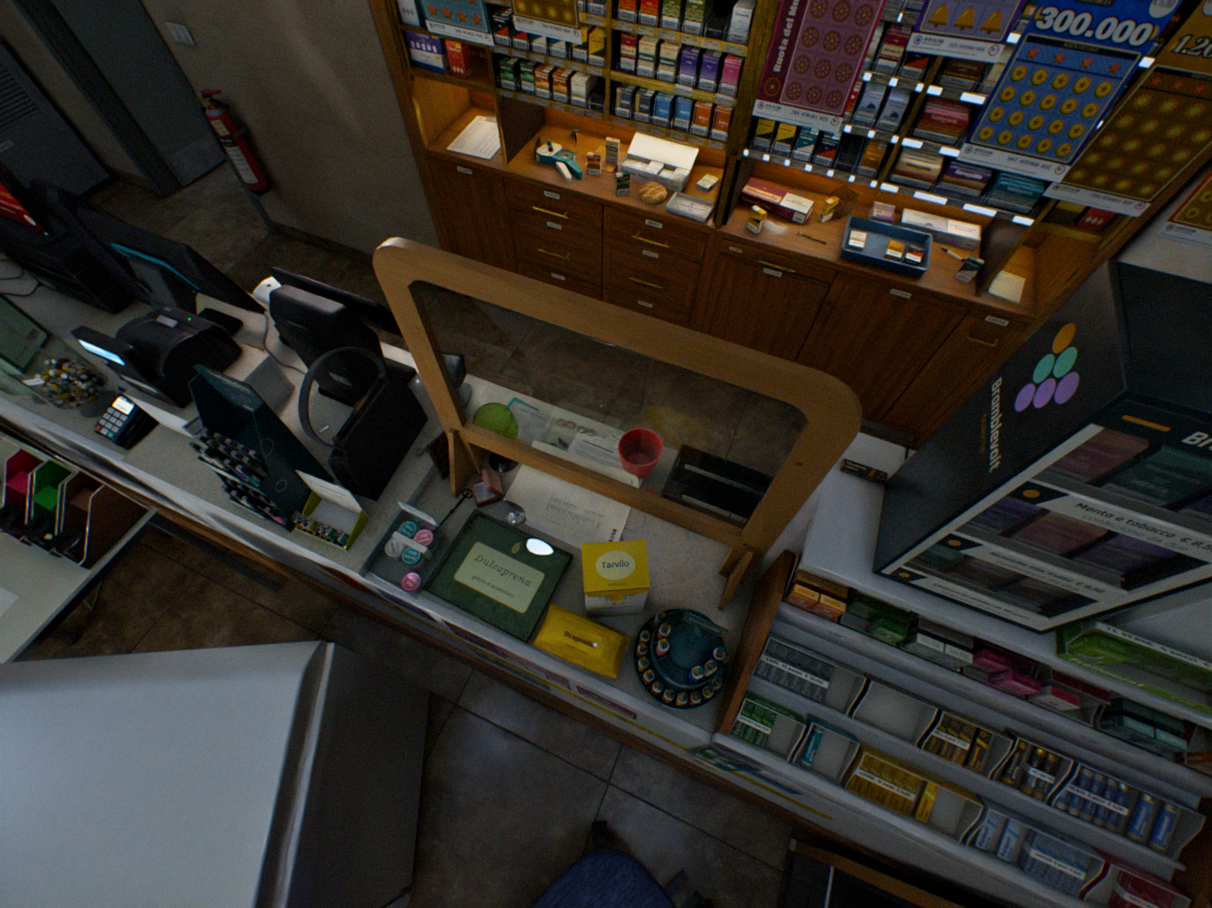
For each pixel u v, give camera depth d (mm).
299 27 2139
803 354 2397
